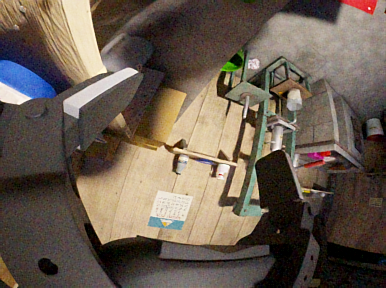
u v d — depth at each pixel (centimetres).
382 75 56.8
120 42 36.0
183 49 37.7
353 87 94.1
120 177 96.2
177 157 112.1
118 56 43.9
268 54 103.8
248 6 18.4
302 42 76.4
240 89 103.1
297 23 60.4
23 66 6.5
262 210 90.3
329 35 56.9
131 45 37.6
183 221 103.6
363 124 140.2
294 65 105.5
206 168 118.0
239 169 127.5
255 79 139.9
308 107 120.1
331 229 139.8
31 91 7.5
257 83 151.1
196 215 108.6
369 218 93.7
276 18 63.1
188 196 108.8
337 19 39.0
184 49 37.7
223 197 118.3
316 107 110.6
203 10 22.1
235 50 34.1
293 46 84.4
